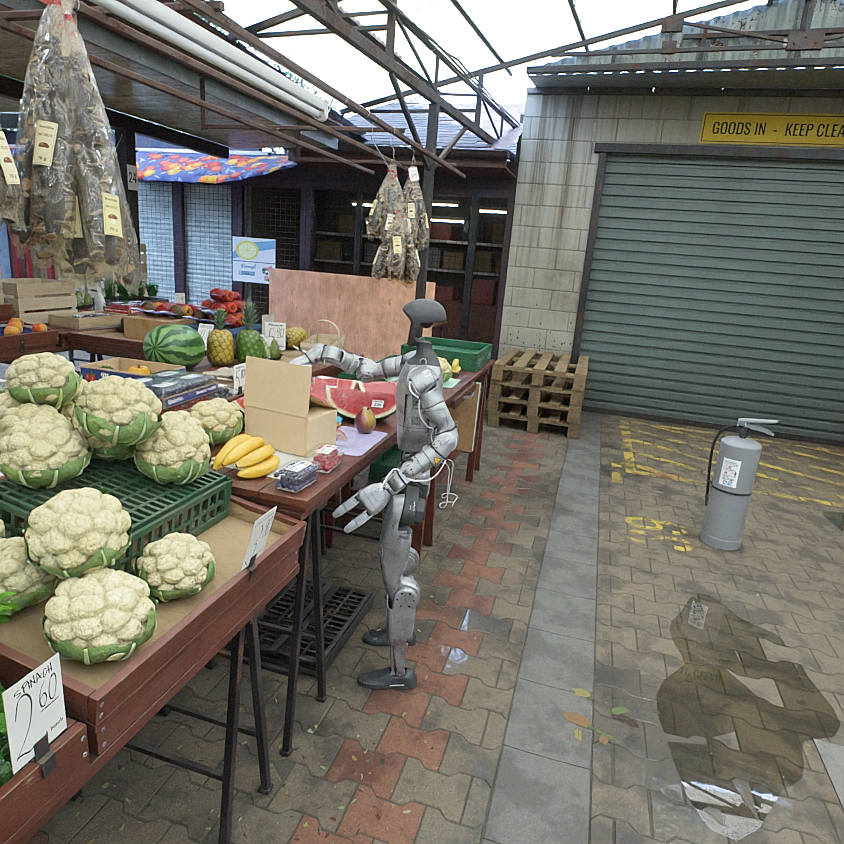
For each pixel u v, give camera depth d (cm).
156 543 115.8
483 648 231.4
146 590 104.8
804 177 522.6
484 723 194.1
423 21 396.4
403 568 194.2
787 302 548.7
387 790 167.0
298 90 213.1
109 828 149.9
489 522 342.8
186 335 246.2
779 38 409.8
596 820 162.6
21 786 77.0
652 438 541.1
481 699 204.5
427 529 306.1
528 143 576.5
